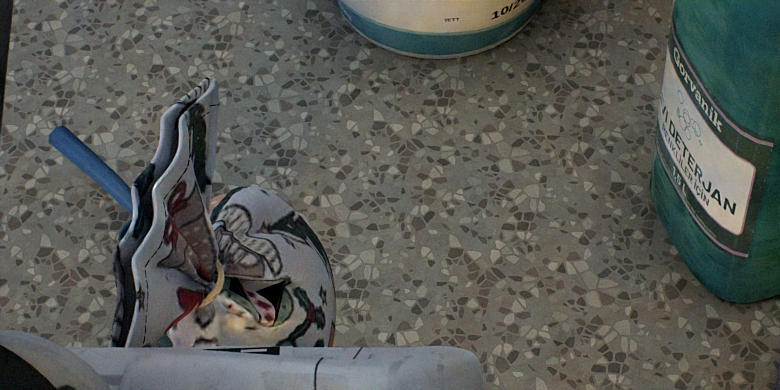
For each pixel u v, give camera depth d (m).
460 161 0.928
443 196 0.912
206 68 0.980
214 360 0.322
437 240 0.893
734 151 0.770
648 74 0.965
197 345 0.468
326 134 0.944
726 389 0.827
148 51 0.991
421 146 0.936
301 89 0.967
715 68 0.754
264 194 0.497
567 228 0.895
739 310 0.857
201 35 0.998
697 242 0.846
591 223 0.897
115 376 0.360
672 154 0.842
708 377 0.832
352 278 0.878
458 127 0.944
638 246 0.886
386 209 0.908
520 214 0.902
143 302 0.413
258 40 0.994
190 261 0.441
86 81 0.977
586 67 0.971
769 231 0.806
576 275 0.875
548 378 0.835
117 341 0.416
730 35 0.727
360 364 0.323
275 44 0.991
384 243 0.893
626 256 0.882
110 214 0.912
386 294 0.871
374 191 0.916
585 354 0.843
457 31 0.953
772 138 0.749
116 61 0.987
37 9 1.017
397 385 0.322
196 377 0.321
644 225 0.895
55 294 0.878
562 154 0.929
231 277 0.476
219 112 0.958
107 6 1.017
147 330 0.420
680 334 0.849
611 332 0.851
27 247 0.899
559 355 0.843
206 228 0.448
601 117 0.945
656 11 0.998
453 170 0.924
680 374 0.833
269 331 0.482
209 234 0.450
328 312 0.514
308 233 0.519
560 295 0.867
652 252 0.883
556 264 0.880
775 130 0.744
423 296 0.869
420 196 0.913
